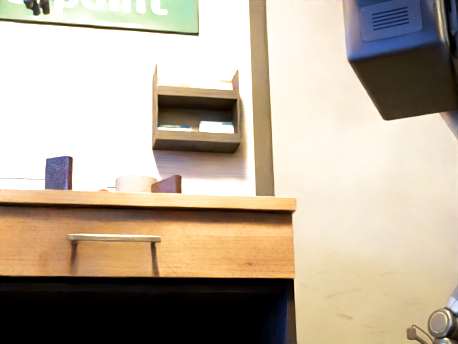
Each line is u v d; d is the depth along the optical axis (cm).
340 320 215.3
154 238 149.0
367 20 139.4
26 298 159.5
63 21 224.5
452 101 158.9
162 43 230.5
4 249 146.4
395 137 237.2
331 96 236.9
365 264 222.1
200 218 156.4
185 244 154.1
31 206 151.6
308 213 223.3
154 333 202.6
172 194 155.2
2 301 163.4
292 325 155.6
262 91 232.1
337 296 217.3
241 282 171.4
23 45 221.0
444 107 162.1
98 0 228.9
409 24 135.8
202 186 219.1
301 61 238.6
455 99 158.0
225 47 234.5
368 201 228.5
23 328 196.1
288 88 234.7
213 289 156.5
